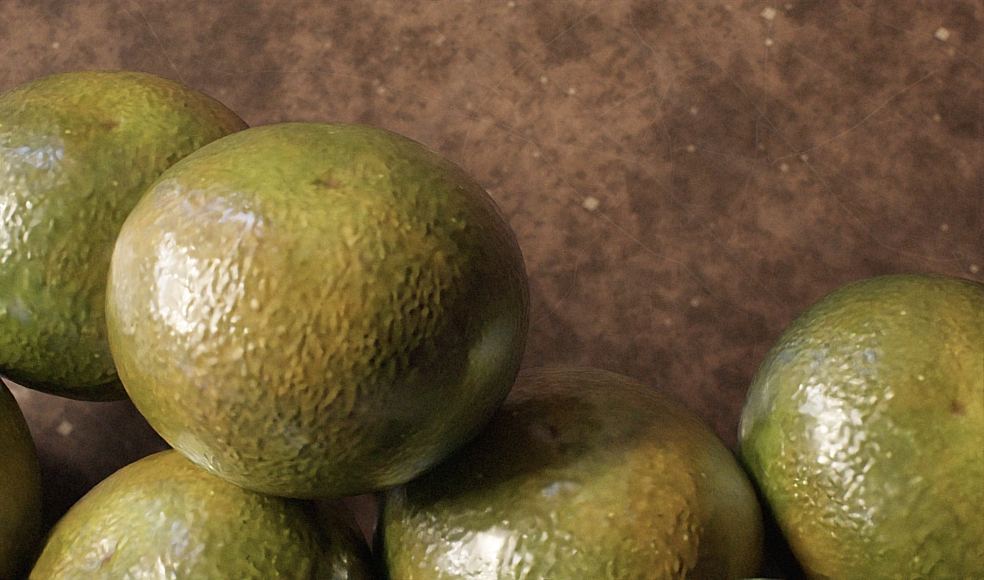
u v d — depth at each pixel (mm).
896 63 412
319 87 415
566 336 394
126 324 316
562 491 325
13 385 395
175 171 323
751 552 334
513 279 324
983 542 326
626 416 337
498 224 327
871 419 332
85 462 389
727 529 330
